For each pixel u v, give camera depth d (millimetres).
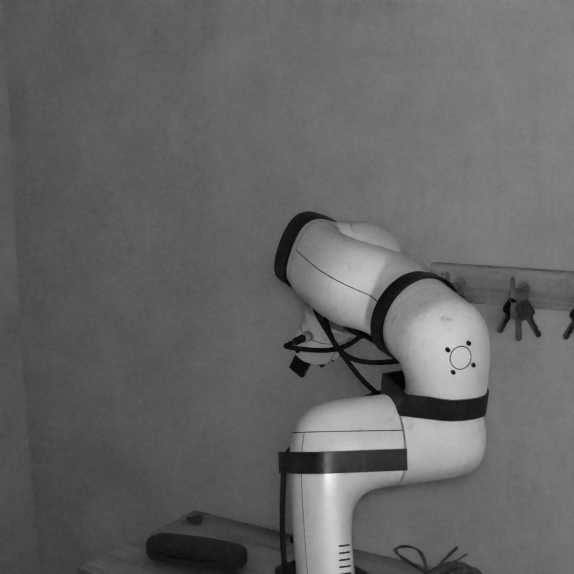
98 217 1723
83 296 1769
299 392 1537
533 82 1267
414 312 854
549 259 1288
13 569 1889
